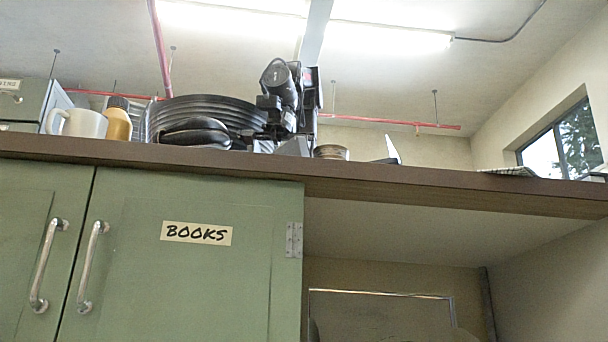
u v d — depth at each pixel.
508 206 0.949
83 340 0.721
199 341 0.737
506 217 1.004
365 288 1.334
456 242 1.179
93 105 5.302
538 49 4.296
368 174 0.855
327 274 1.335
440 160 5.584
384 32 4.025
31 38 4.398
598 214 0.968
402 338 1.315
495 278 1.350
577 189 0.897
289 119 1.071
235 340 0.743
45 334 0.719
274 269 0.795
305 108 1.355
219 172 0.849
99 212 0.796
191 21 4.096
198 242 0.794
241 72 4.721
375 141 5.575
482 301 1.362
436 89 4.879
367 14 3.949
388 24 4.048
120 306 0.742
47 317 0.727
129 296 0.749
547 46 4.259
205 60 4.571
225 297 0.766
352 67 4.590
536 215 0.988
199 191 0.832
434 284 1.363
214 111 1.100
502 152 5.020
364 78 4.744
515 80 4.711
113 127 1.147
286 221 0.830
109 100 1.199
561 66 4.239
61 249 0.767
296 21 3.981
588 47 3.945
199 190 0.832
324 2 3.409
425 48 4.312
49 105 1.053
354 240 1.198
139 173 0.831
